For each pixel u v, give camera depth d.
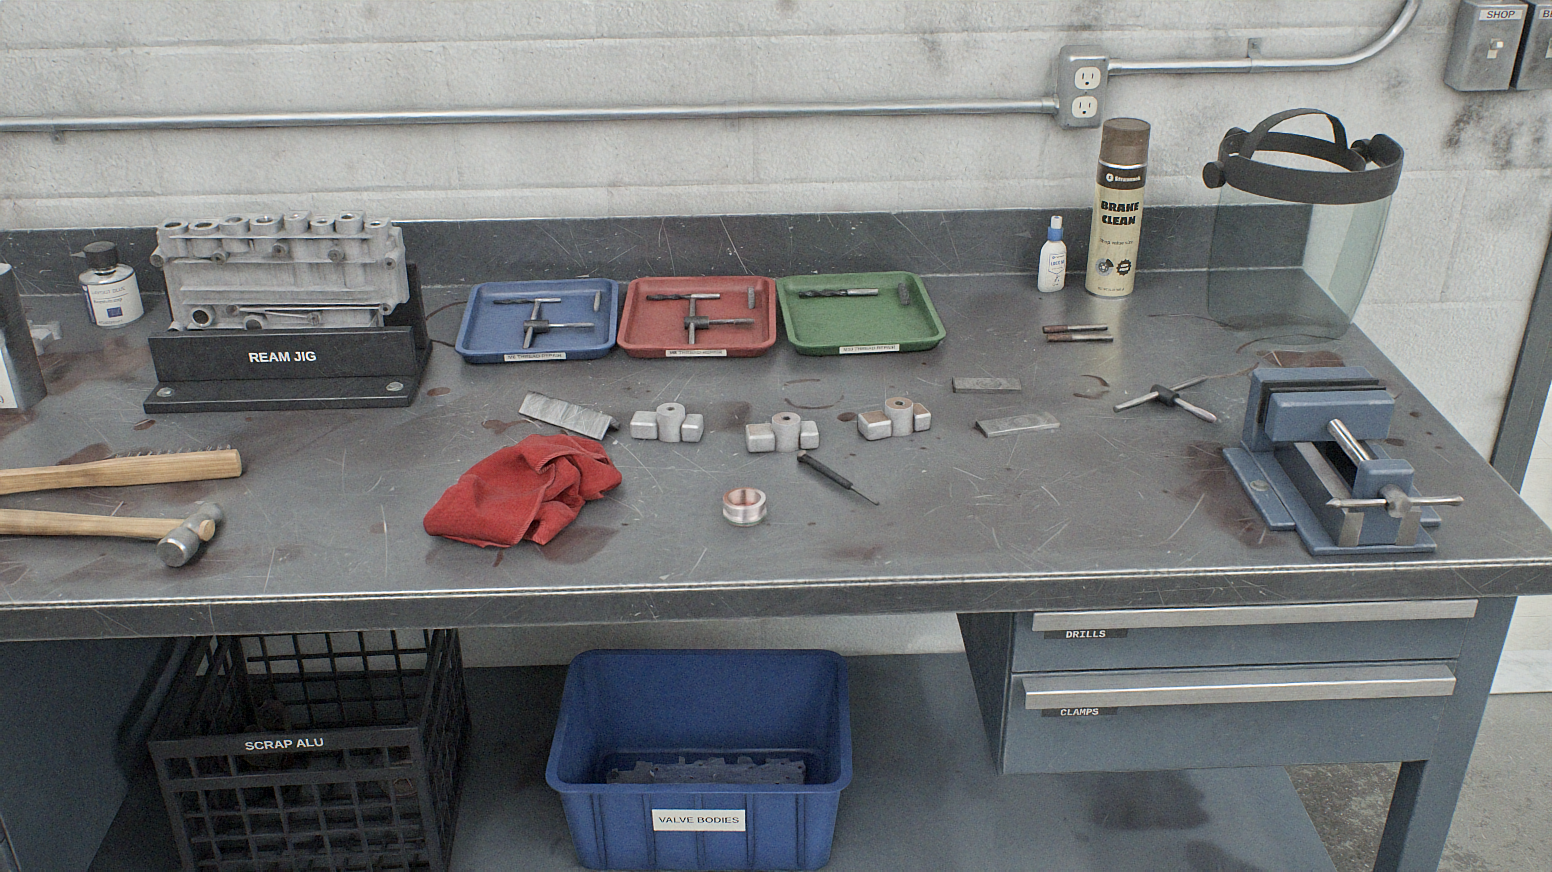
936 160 1.984
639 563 1.408
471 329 1.876
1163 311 1.935
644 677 2.094
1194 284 2.017
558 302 1.965
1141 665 1.490
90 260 1.877
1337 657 1.495
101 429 1.660
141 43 1.863
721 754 2.135
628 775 2.072
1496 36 1.885
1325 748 1.556
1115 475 1.552
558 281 1.985
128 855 1.968
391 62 1.888
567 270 2.021
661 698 2.108
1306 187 1.716
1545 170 2.029
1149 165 2.000
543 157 1.959
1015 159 1.988
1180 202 2.029
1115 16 1.898
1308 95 1.961
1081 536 1.446
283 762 2.036
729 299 1.971
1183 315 1.923
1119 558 1.410
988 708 1.613
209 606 1.367
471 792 2.073
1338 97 1.965
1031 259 2.042
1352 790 2.378
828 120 1.950
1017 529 1.458
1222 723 1.532
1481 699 1.534
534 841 1.987
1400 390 1.725
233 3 1.843
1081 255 2.043
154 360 1.719
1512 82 1.929
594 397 1.723
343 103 1.912
